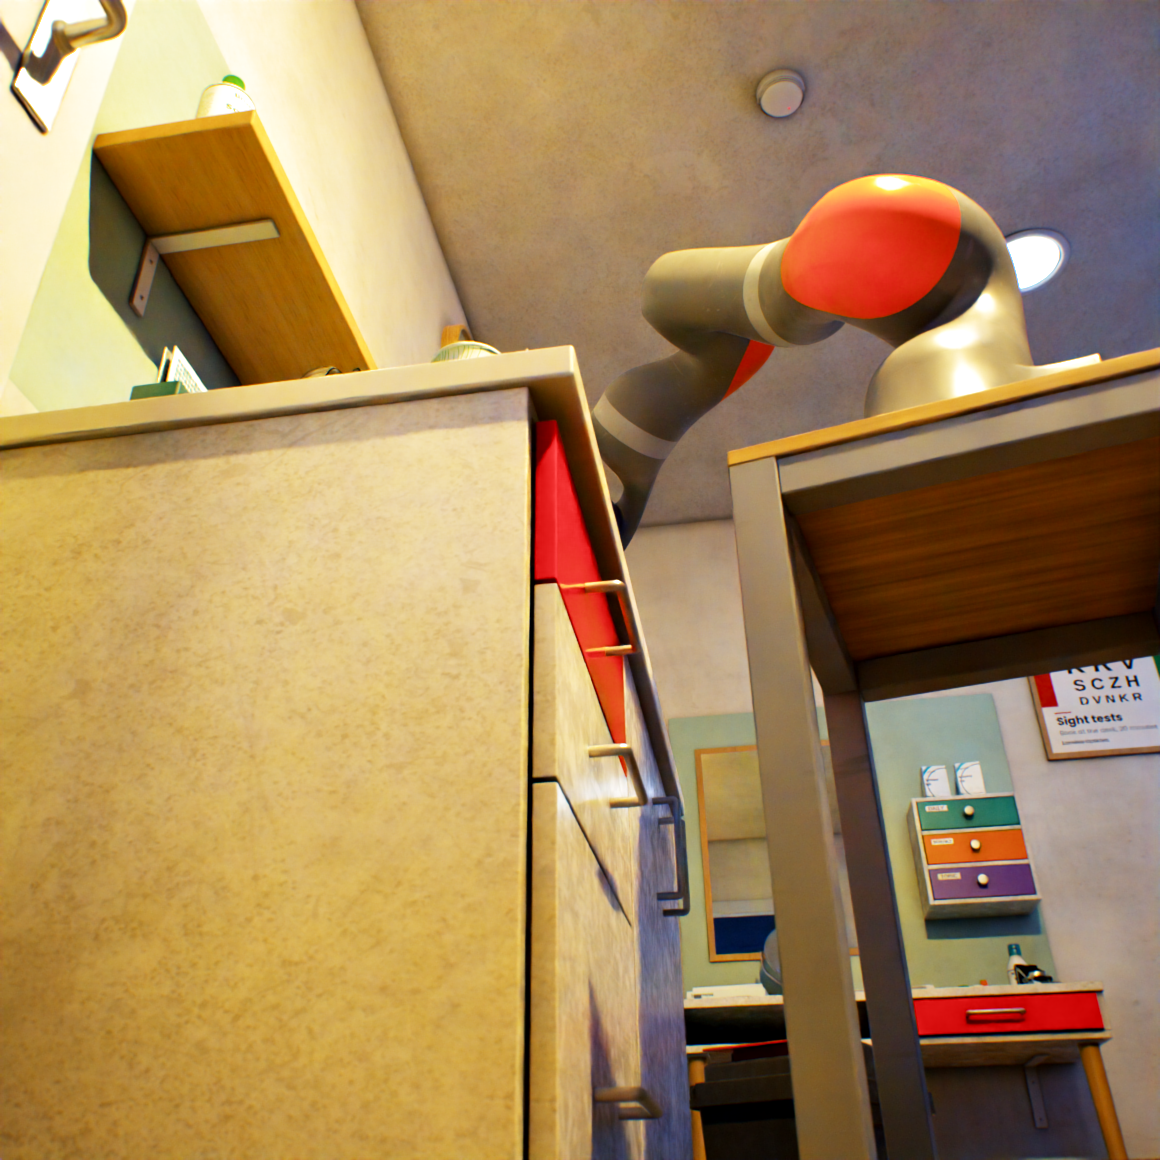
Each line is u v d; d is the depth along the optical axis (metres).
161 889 0.744
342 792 0.758
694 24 2.423
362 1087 0.656
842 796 1.146
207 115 1.320
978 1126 2.935
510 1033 0.658
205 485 0.926
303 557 0.869
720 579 3.936
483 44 2.459
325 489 0.901
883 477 0.867
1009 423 0.839
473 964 0.683
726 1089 1.789
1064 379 0.838
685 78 2.535
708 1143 1.791
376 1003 0.680
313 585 0.853
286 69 1.919
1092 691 3.481
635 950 1.123
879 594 1.097
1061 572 1.065
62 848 0.772
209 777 0.782
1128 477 0.934
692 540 4.041
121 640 0.857
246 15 1.763
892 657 1.203
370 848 0.734
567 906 0.751
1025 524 0.993
